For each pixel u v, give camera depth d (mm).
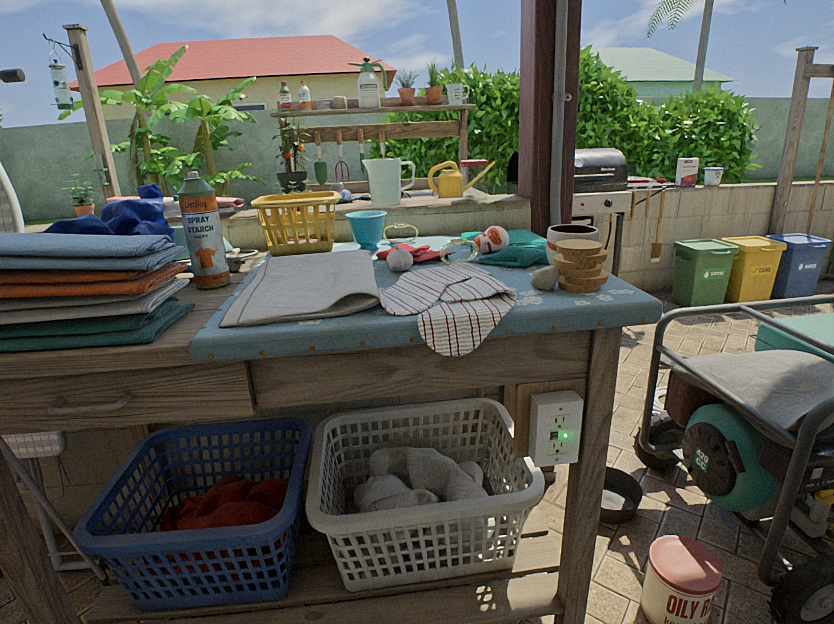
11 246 596
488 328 637
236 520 976
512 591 986
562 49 1084
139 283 615
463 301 690
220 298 803
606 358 746
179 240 1002
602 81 8554
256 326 641
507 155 8388
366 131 2701
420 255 962
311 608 966
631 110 8640
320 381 711
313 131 2666
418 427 1245
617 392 2067
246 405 689
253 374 694
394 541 931
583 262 698
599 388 764
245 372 673
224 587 1014
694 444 1235
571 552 885
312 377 707
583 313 659
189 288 871
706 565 1013
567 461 772
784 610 951
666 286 3306
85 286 605
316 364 701
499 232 955
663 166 8757
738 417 1146
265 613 957
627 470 1572
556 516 1395
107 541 829
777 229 3186
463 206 1201
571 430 752
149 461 1253
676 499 1430
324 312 658
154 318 646
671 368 1322
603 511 1333
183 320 704
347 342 630
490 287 707
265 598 970
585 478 824
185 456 1345
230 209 2377
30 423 658
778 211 3148
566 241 739
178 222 1132
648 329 2715
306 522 1200
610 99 8530
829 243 2870
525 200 1216
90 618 945
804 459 875
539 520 1173
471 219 1214
